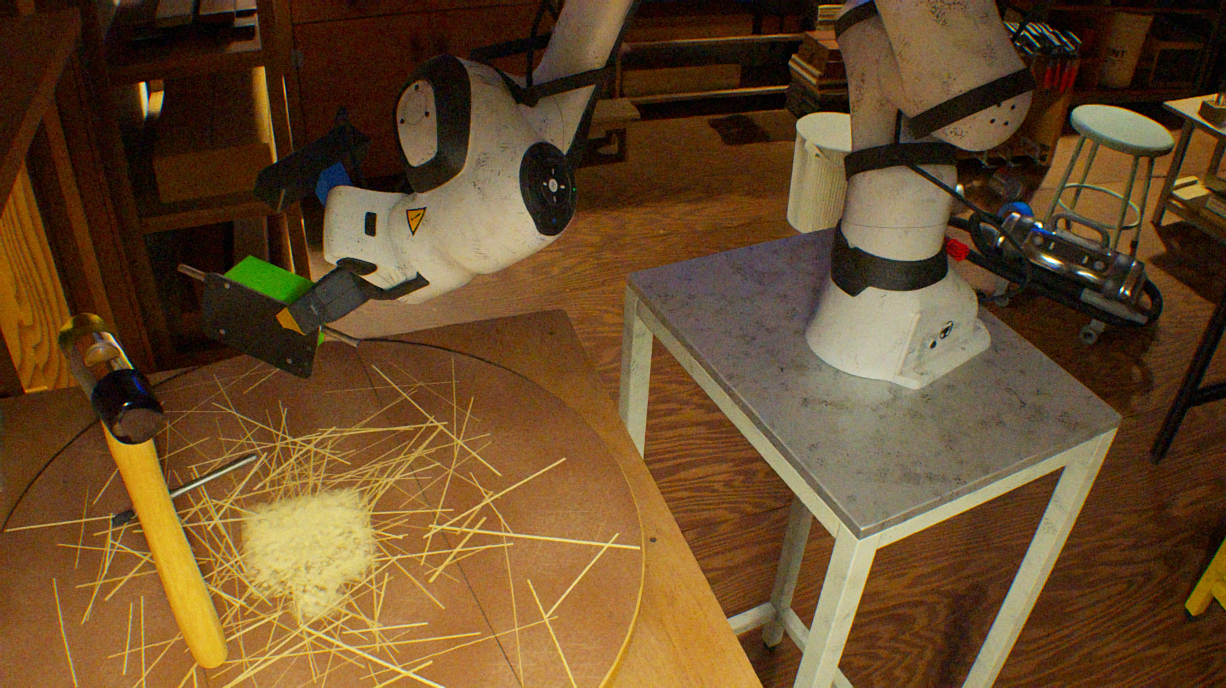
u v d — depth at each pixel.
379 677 0.735
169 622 0.761
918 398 1.019
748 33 3.829
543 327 1.160
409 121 0.755
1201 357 2.146
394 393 1.013
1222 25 4.240
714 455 2.326
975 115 0.801
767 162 3.646
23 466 0.922
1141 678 1.817
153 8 2.141
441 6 2.987
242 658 0.739
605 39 0.802
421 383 1.028
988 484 0.934
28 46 0.700
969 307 1.066
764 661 1.852
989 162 3.781
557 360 1.109
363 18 2.927
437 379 1.034
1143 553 2.100
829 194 3.082
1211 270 3.193
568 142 0.837
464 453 0.946
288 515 0.868
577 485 0.916
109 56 1.943
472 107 0.742
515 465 0.935
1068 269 2.726
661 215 3.268
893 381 1.038
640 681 0.771
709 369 1.056
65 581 0.782
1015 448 0.959
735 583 2.010
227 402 0.987
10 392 1.102
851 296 1.017
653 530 0.906
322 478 0.910
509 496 0.902
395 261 0.784
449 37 3.056
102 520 0.843
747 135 3.839
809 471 0.923
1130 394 2.587
